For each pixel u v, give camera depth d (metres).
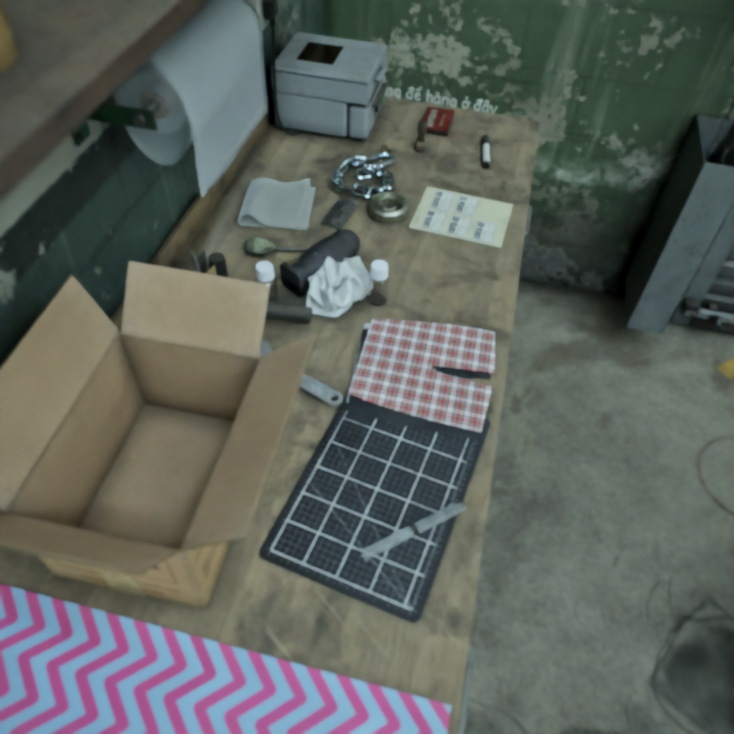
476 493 0.995
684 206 1.876
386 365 1.146
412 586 0.894
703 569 1.796
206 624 0.855
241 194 1.470
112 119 0.915
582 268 2.444
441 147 1.625
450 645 0.848
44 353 0.826
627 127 2.019
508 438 2.057
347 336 1.198
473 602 0.886
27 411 0.796
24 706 0.784
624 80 1.920
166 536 0.928
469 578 0.907
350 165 1.560
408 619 0.865
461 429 1.063
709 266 2.213
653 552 1.823
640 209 2.212
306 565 0.909
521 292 2.498
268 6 1.391
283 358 0.877
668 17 1.775
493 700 1.563
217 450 1.024
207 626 0.853
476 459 1.031
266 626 0.856
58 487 0.861
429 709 0.796
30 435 0.797
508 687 1.583
